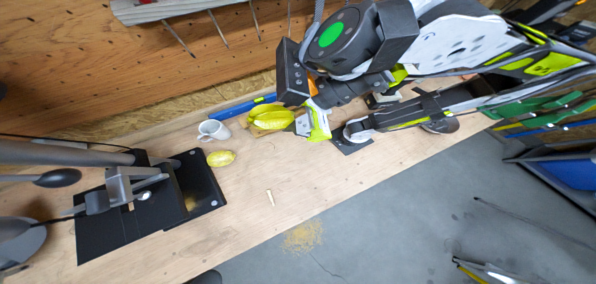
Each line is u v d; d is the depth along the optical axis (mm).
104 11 224
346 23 117
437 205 1250
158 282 393
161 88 382
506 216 1213
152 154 547
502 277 914
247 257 1103
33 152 218
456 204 1253
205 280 954
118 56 282
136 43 275
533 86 201
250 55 401
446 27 102
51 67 258
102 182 504
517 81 222
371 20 112
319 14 341
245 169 522
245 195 485
